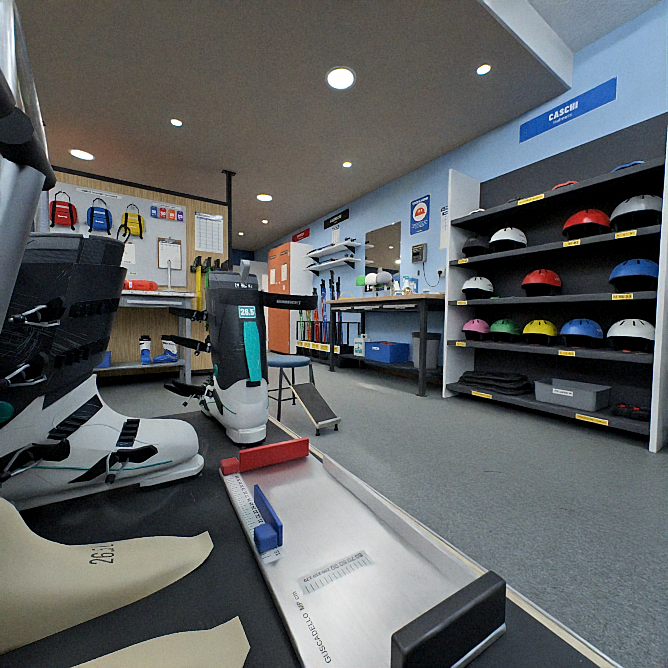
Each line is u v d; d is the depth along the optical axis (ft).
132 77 7.233
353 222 14.597
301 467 1.712
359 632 0.822
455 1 5.426
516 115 8.396
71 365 1.273
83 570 0.906
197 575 1.027
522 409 7.769
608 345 6.881
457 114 8.370
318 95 7.712
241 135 9.444
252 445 2.061
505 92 7.556
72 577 0.880
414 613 0.876
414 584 0.971
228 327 2.068
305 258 17.557
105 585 0.899
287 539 1.158
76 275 1.268
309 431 6.076
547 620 0.905
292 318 17.264
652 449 5.359
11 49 2.063
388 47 6.339
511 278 8.585
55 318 1.144
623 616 2.375
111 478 1.249
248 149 10.222
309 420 6.725
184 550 1.075
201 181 12.689
